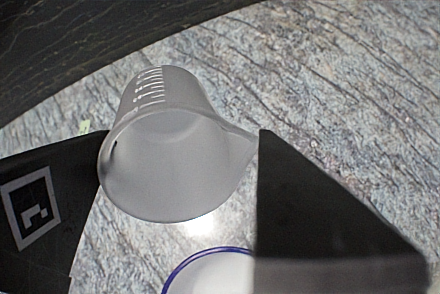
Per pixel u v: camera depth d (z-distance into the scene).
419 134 0.307
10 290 0.059
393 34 0.374
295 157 0.072
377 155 0.313
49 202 0.084
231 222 0.327
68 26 0.384
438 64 0.334
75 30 0.397
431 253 0.248
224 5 0.453
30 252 0.072
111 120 0.438
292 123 0.358
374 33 0.383
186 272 0.276
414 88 0.332
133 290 0.319
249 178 0.343
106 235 0.359
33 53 0.400
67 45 0.418
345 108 0.347
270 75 0.396
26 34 0.359
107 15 0.396
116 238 0.354
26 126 0.502
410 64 0.347
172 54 0.462
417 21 0.373
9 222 0.064
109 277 0.333
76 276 0.344
